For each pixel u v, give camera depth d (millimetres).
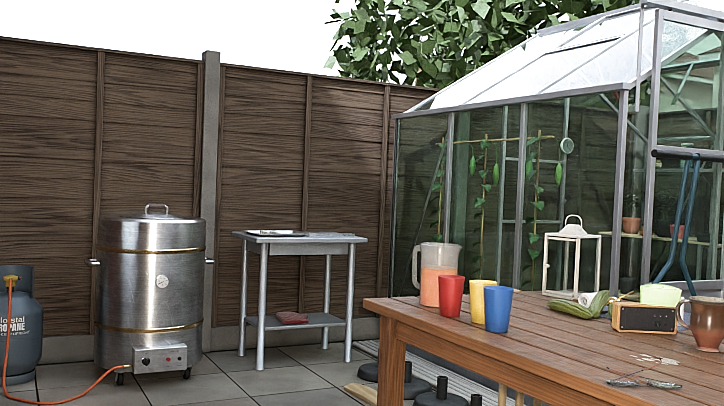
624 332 1725
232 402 3329
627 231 5435
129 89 4024
